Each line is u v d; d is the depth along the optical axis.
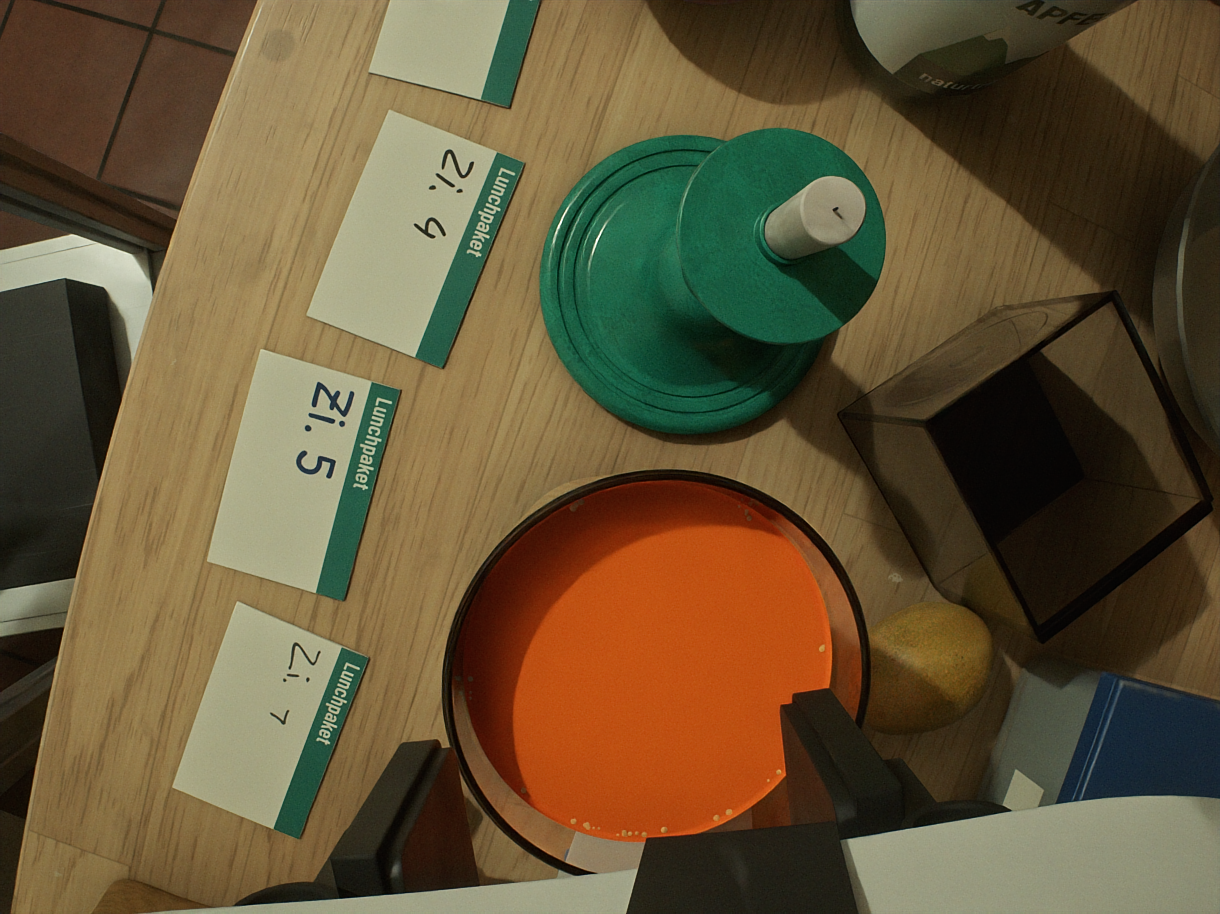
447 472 0.333
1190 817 0.057
